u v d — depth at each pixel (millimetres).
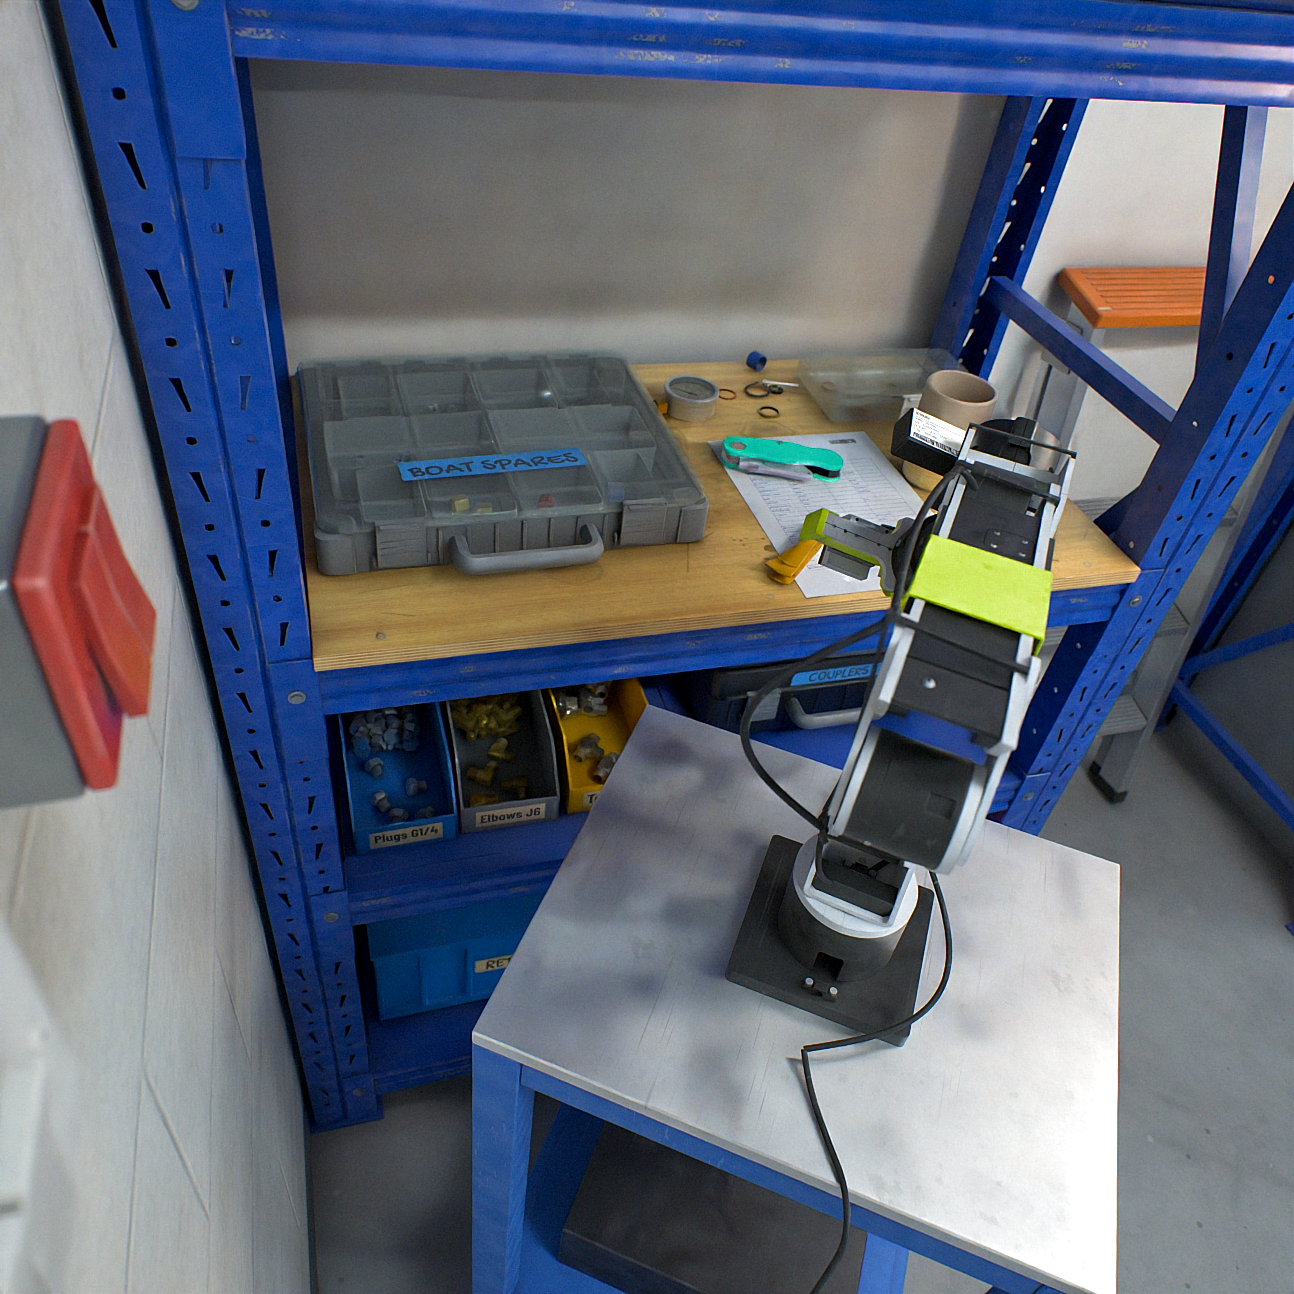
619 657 1002
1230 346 994
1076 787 2127
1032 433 714
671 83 1172
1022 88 734
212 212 640
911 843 488
